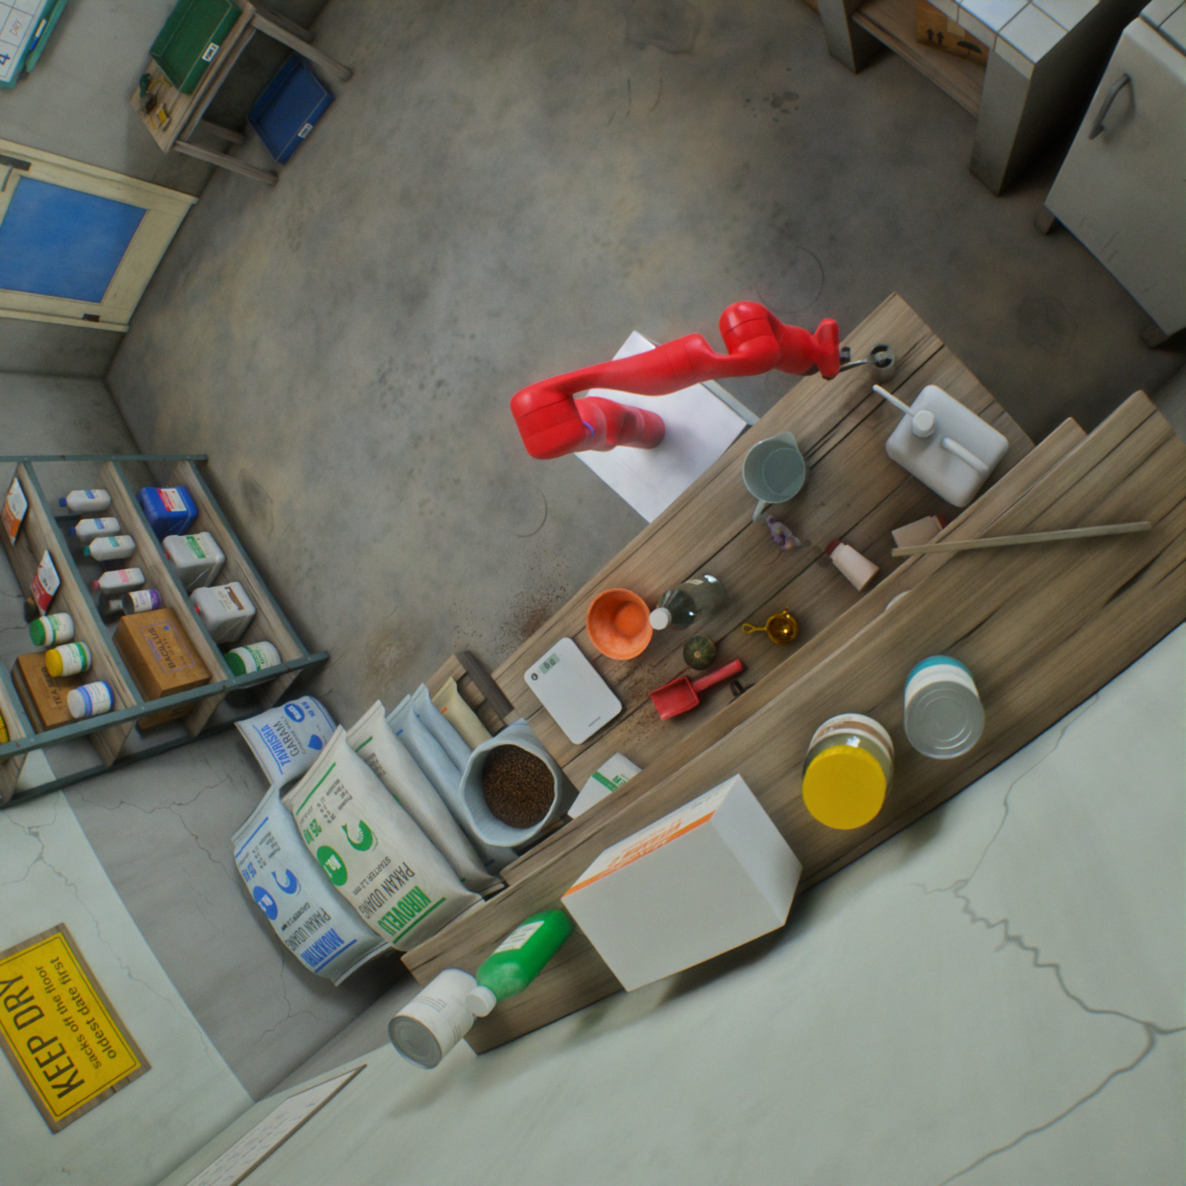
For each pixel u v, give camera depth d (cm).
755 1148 42.3
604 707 170.2
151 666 246.5
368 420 287.7
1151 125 96.8
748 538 153.6
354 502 295.2
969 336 193.5
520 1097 78.9
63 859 206.0
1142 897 36.3
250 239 308.6
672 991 81.0
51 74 220.6
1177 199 106.3
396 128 268.1
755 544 153.1
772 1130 43.1
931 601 72.0
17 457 244.5
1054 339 183.0
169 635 262.1
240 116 300.4
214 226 319.1
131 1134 163.7
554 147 240.8
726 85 212.8
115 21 221.7
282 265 300.9
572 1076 75.6
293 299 299.6
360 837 205.0
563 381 101.3
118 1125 162.9
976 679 70.7
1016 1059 33.1
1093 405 180.5
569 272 244.2
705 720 161.9
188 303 331.6
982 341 192.0
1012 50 110.8
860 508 142.9
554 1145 61.4
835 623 108.3
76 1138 152.2
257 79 289.5
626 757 171.2
